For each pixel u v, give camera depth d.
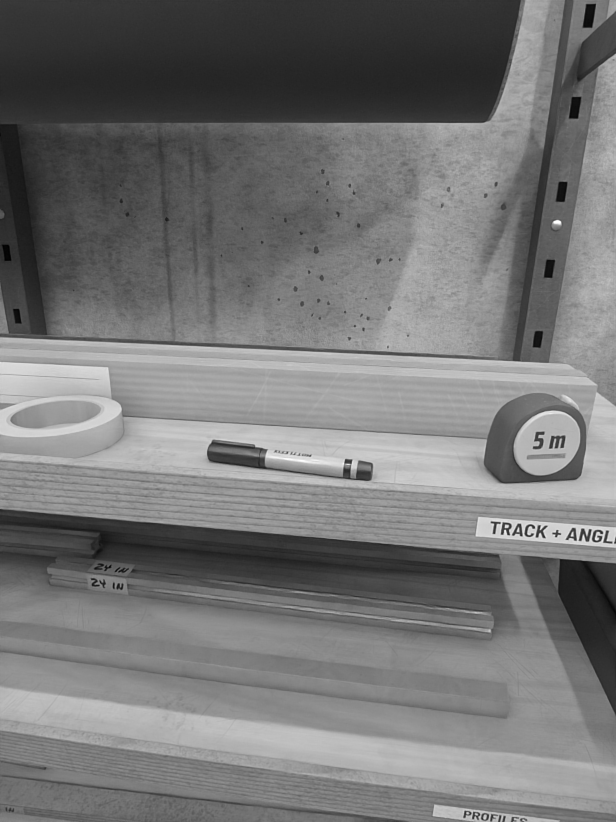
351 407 0.507
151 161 0.804
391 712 0.557
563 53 0.649
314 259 0.823
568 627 0.683
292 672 0.574
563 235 0.708
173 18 0.427
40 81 0.484
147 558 0.806
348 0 0.404
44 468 0.398
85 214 0.843
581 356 0.821
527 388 0.481
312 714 0.553
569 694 0.583
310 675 0.571
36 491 0.407
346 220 0.798
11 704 0.554
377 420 0.508
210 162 0.794
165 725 0.536
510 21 0.401
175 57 0.451
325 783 0.476
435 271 0.806
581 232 0.762
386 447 0.479
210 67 0.456
